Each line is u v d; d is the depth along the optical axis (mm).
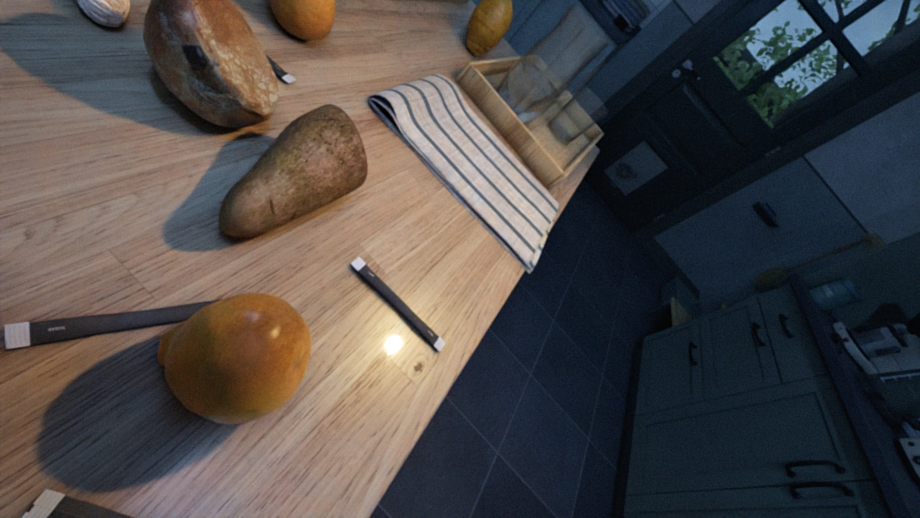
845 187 2492
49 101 249
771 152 2580
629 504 1451
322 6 408
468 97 635
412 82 519
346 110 427
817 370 1342
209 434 213
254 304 199
